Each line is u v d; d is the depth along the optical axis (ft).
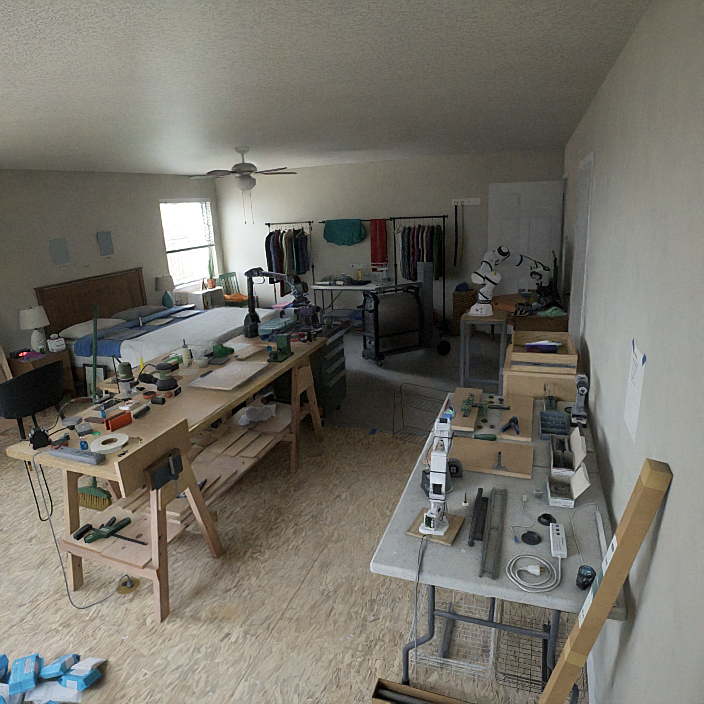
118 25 4.703
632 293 5.377
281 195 24.499
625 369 5.556
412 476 6.611
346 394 14.812
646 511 3.650
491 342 20.985
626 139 6.009
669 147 4.004
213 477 9.229
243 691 6.147
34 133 9.838
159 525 7.197
